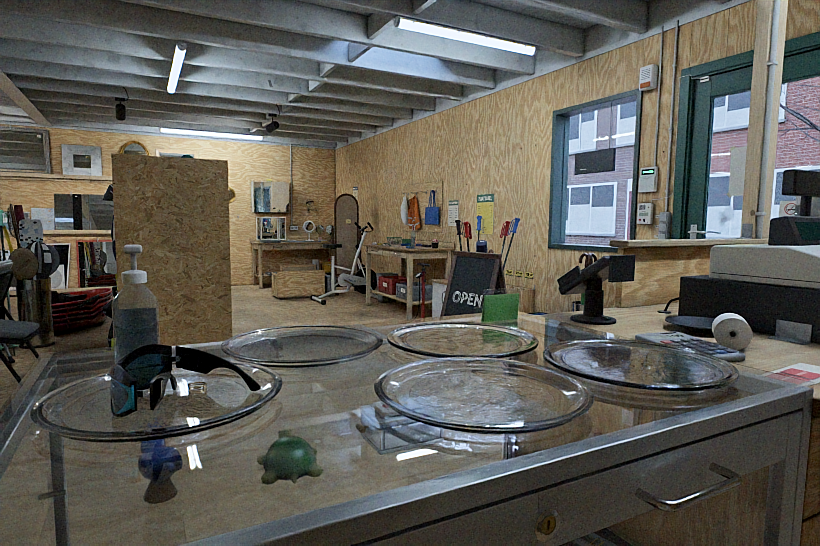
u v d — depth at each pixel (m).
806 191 1.193
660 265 1.396
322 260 9.503
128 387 0.479
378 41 3.936
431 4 3.466
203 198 3.175
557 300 4.524
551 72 4.479
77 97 5.998
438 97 5.579
